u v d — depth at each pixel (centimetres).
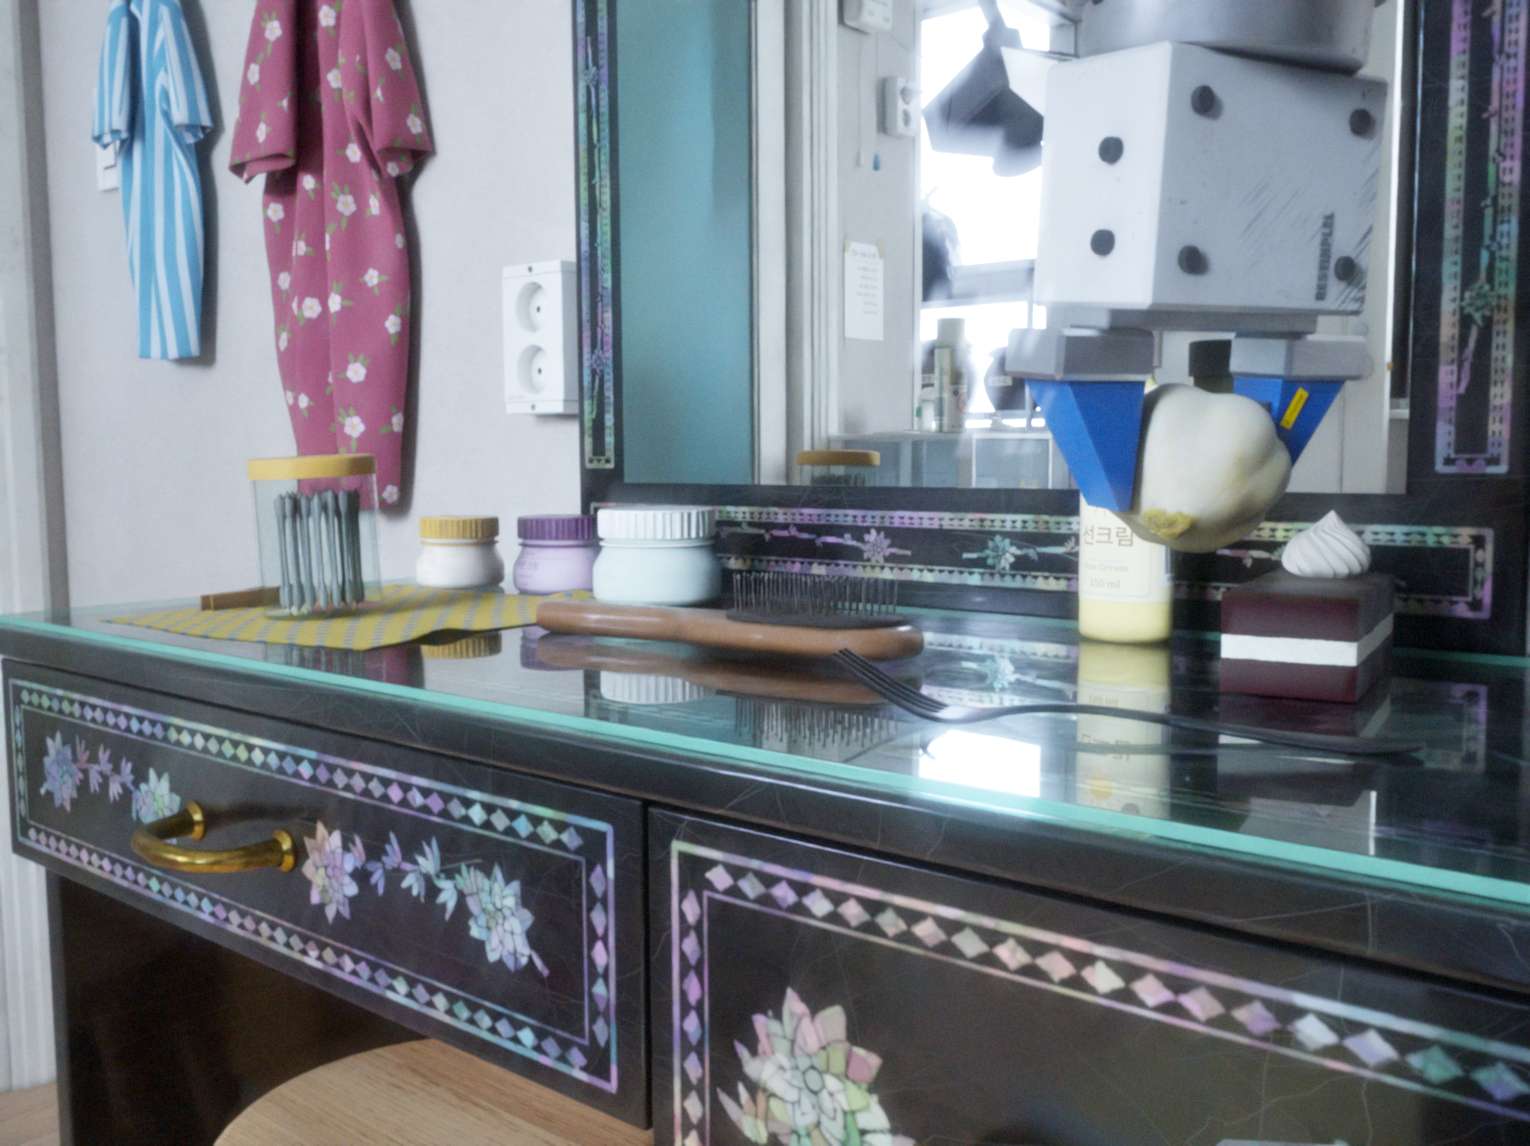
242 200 143.9
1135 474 34.3
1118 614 69.5
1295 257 33.6
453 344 123.1
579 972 52.5
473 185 119.7
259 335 143.7
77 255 169.0
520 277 110.9
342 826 62.3
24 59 170.1
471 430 122.3
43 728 82.4
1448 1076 32.5
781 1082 46.2
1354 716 52.9
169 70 140.3
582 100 102.8
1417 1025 32.9
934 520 85.5
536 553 95.1
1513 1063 31.6
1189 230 31.7
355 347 122.4
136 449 162.9
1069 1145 39.3
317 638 72.9
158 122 143.8
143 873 75.3
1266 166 32.6
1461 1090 32.4
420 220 124.8
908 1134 43.0
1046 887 39.9
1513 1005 31.6
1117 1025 38.0
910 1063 42.7
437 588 99.1
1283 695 54.3
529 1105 82.5
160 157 144.0
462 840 56.6
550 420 115.5
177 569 158.6
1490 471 65.2
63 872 82.0
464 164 120.3
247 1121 80.2
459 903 57.0
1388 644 61.3
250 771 67.2
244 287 144.9
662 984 49.6
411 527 129.1
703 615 67.9
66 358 173.0
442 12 120.7
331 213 122.2
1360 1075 33.9
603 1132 78.8
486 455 121.2
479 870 56.0
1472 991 32.2
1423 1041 32.9
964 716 49.7
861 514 89.0
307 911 64.7
